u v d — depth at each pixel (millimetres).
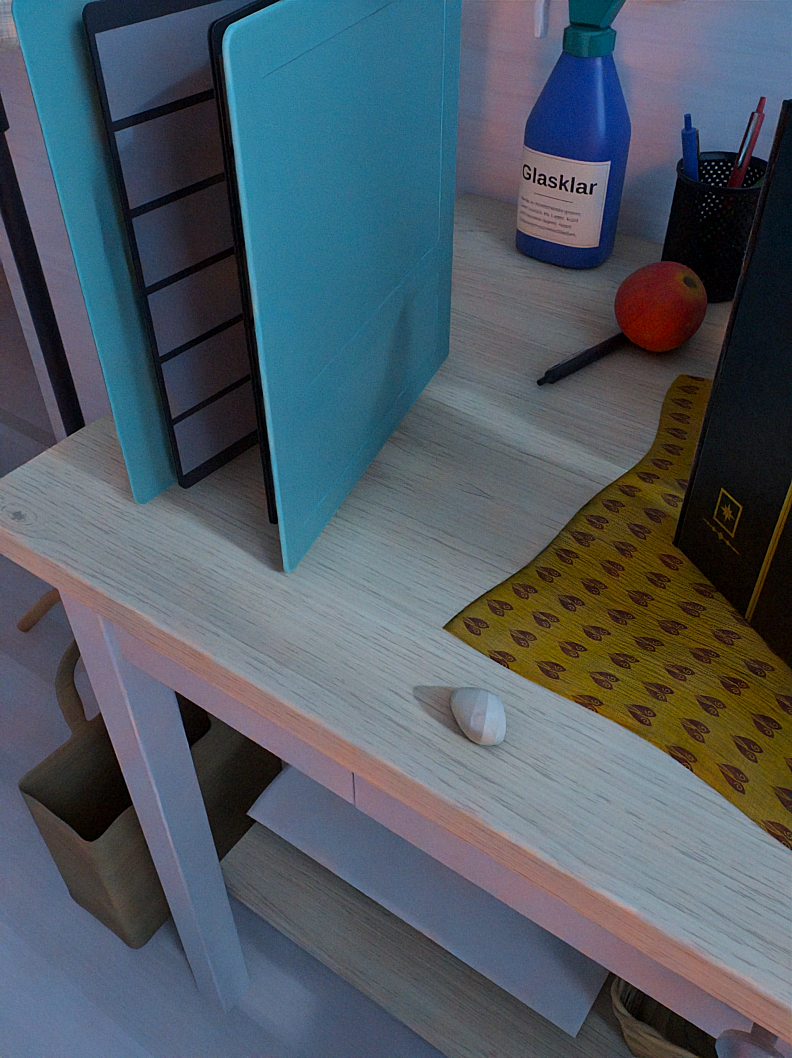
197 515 590
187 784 827
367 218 520
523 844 419
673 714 471
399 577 547
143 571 553
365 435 605
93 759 1144
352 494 605
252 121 386
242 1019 1103
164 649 533
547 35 852
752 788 438
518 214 845
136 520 587
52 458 636
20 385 2133
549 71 869
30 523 586
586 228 810
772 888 402
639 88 830
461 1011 879
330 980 1136
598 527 577
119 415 550
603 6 717
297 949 1164
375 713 474
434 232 628
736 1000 385
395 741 461
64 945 1170
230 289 557
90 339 1598
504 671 493
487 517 586
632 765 449
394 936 933
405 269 595
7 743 1399
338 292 509
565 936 517
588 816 429
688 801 434
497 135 937
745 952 382
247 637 513
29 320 1654
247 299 471
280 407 478
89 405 1726
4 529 582
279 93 401
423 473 620
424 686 486
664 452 634
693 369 713
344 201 487
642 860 413
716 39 772
